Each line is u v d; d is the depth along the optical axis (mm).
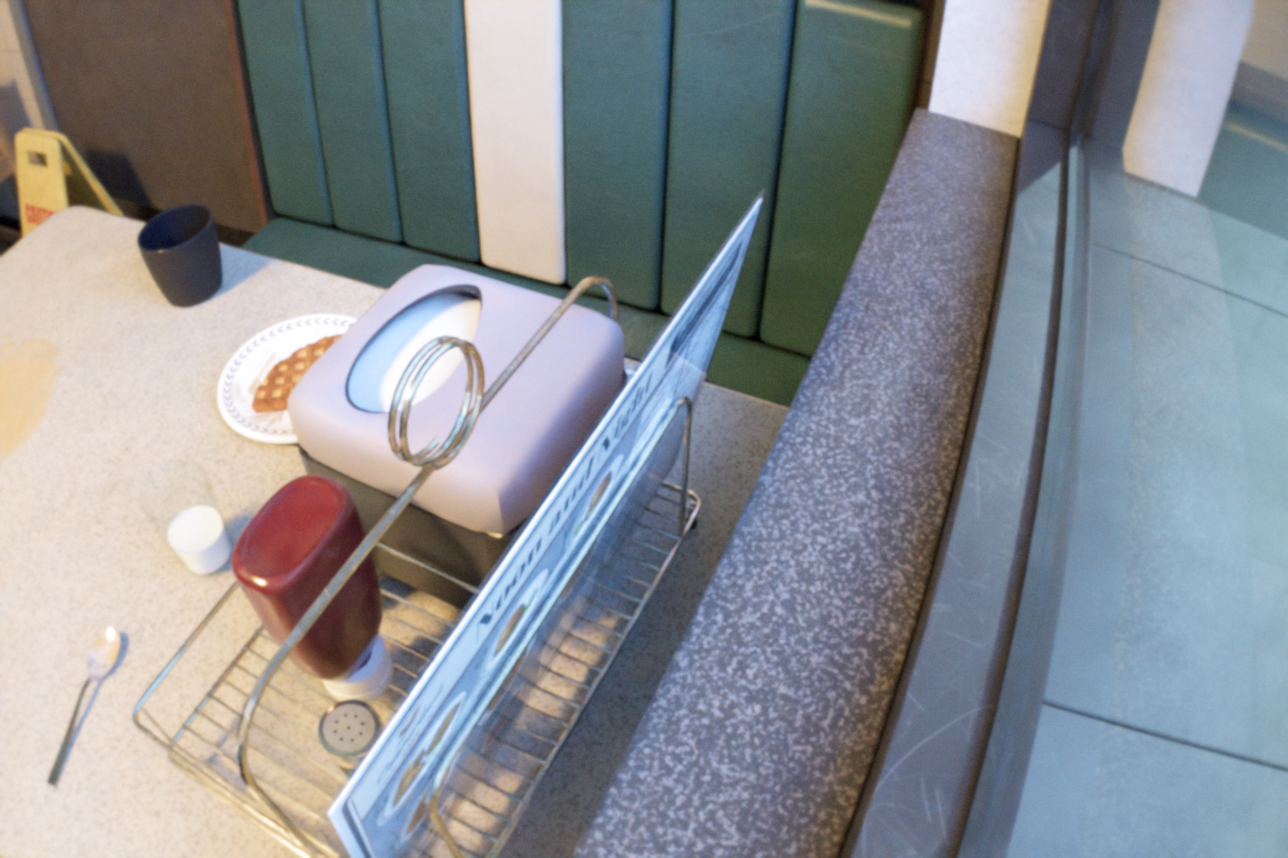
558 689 659
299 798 590
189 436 838
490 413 571
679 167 1213
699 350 593
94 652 659
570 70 1184
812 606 467
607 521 522
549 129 1259
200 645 676
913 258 678
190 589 714
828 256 1202
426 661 674
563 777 610
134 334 949
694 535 757
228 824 571
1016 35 763
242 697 645
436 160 1378
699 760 409
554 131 1261
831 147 1100
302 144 1473
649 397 500
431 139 1356
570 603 578
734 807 392
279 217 1637
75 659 658
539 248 1406
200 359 916
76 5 1645
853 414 563
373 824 354
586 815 589
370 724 504
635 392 457
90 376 902
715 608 468
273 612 490
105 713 625
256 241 1574
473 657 390
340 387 588
